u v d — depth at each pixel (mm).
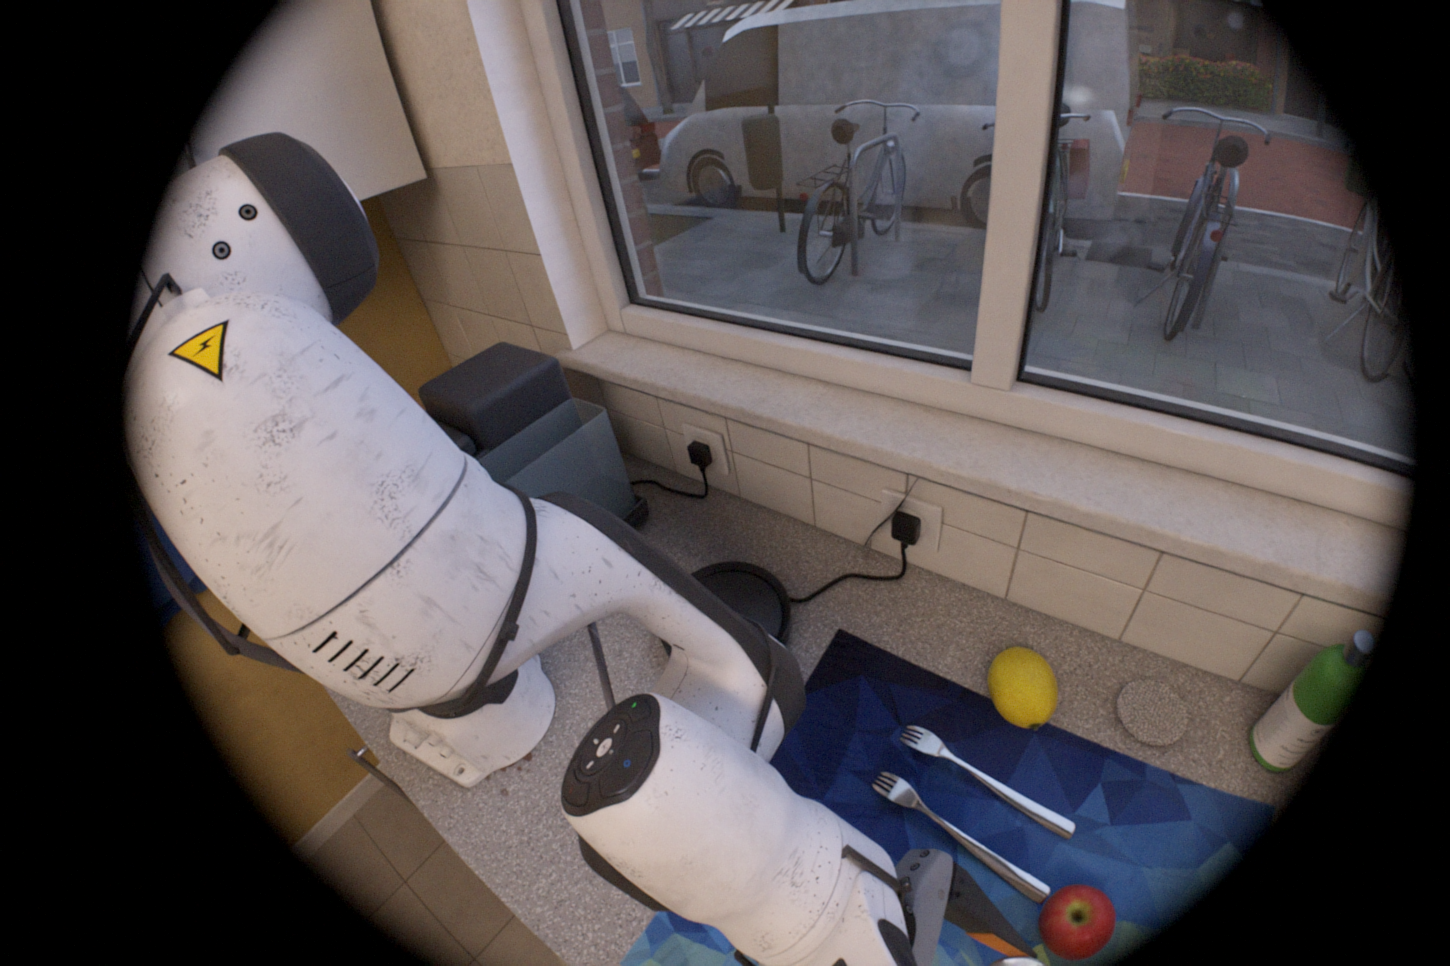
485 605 216
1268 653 559
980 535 715
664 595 312
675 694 358
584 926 483
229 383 155
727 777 259
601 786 245
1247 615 553
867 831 537
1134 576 614
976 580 762
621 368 936
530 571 233
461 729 578
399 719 631
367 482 183
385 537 186
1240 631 568
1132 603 635
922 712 634
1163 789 521
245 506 158
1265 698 573
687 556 872
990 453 664
